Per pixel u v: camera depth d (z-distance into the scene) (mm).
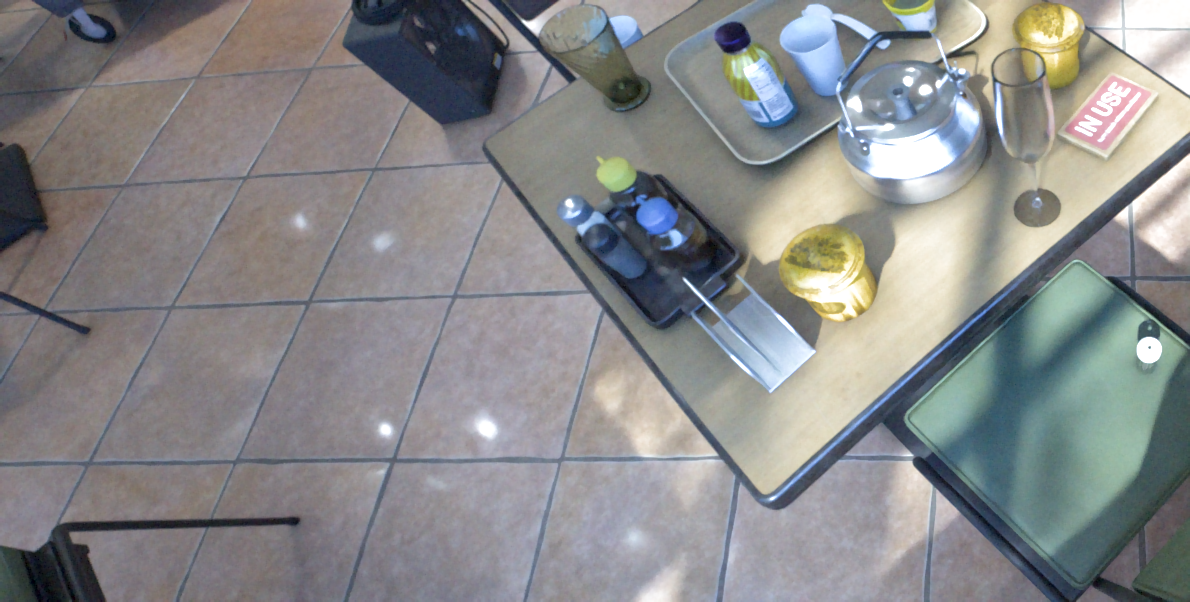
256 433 1382
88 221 1591
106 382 1417
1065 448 943
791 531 1346
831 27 794
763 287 739
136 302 1501
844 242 669
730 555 1324
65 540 890
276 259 1555
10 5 1926
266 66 1811
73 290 1510
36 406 1388
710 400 688
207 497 1323
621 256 695
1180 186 1685
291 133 1713
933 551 1341
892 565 1329
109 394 1405
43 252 1552
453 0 1650
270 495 1331
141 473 1337
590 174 794
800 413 686
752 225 769
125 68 1809
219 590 1252
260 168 1665
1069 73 842
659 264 742
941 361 727
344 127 1722
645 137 817
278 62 1818
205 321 1485
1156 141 828
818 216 775
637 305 712
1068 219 781
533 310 1516
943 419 952
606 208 755
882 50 872
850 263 664
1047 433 953
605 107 835
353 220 1604
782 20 892
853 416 686
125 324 1476
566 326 1502
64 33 1767
